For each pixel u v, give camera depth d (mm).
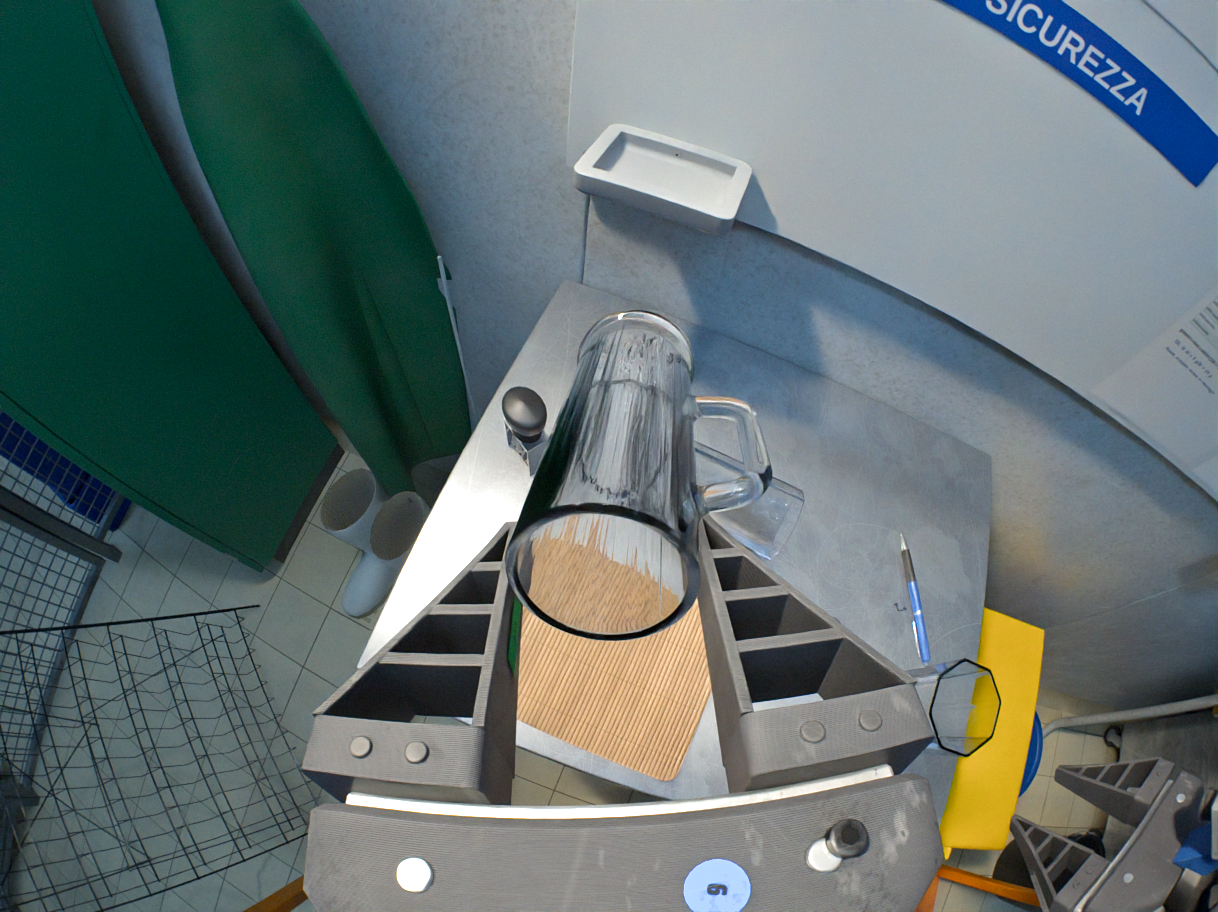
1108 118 198
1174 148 179
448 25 336
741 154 364
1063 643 938
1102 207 252
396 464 919
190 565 1209
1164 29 123
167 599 1154
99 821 800
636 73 330
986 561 489
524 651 407
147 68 400
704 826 65
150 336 624
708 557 124
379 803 78
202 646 1029
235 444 934
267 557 1164
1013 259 331
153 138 531
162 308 629
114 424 598
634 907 56
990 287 364
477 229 559
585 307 564
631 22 293
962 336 438
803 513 489
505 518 456
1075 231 281
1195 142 164
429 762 78
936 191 319
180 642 1112
